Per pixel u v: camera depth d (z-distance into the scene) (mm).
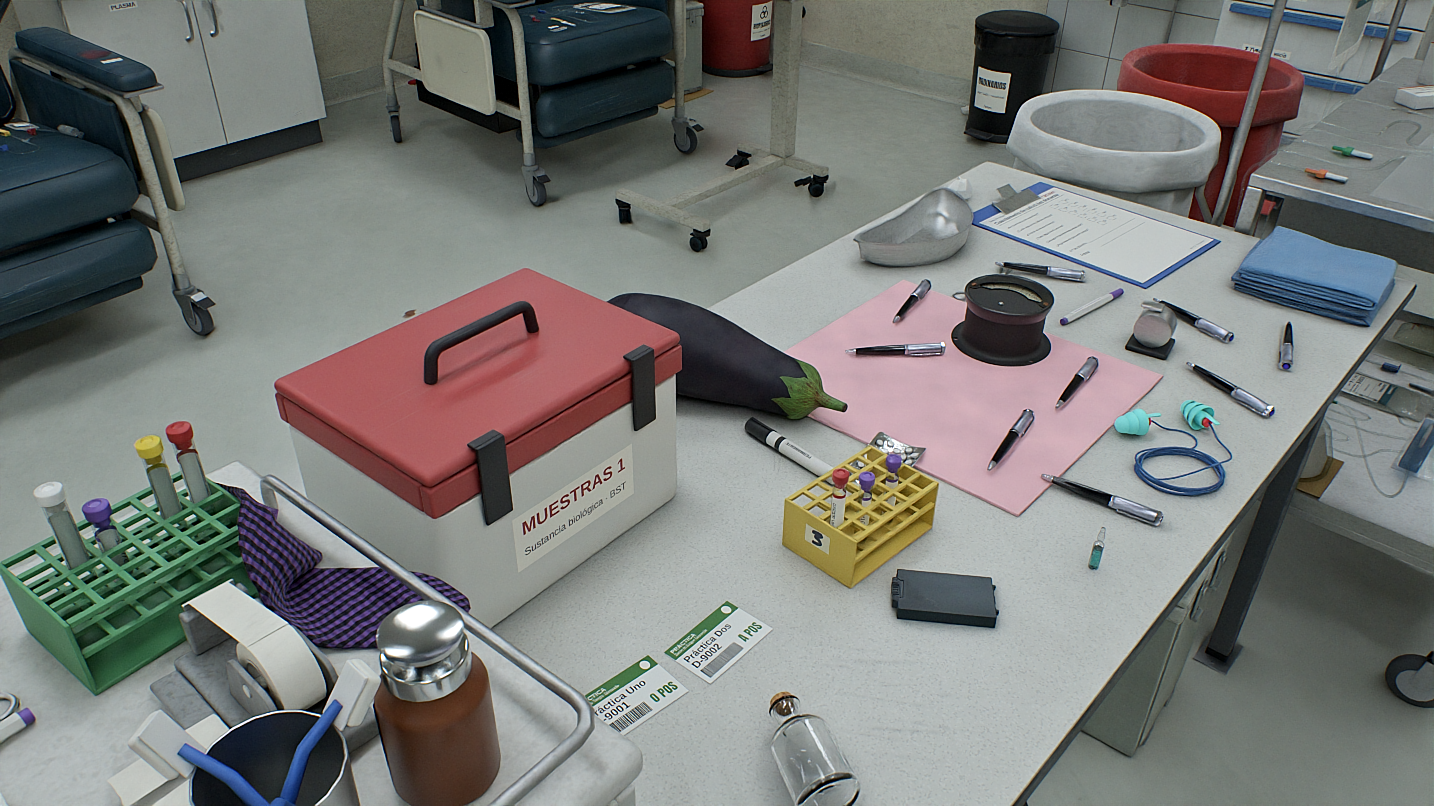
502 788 601
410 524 889
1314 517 1823
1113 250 1623
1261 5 3220
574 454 966
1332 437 2014
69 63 2611
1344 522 1792
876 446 1195
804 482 1151
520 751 622
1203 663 1942
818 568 1039
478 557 916
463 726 558
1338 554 2194
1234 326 1441
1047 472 1163
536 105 3488
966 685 919
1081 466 1179
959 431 1226
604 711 891
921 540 1075
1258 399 1267
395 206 3604
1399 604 2076
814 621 981
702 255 3315
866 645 957
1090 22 4041
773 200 3673
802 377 1207
